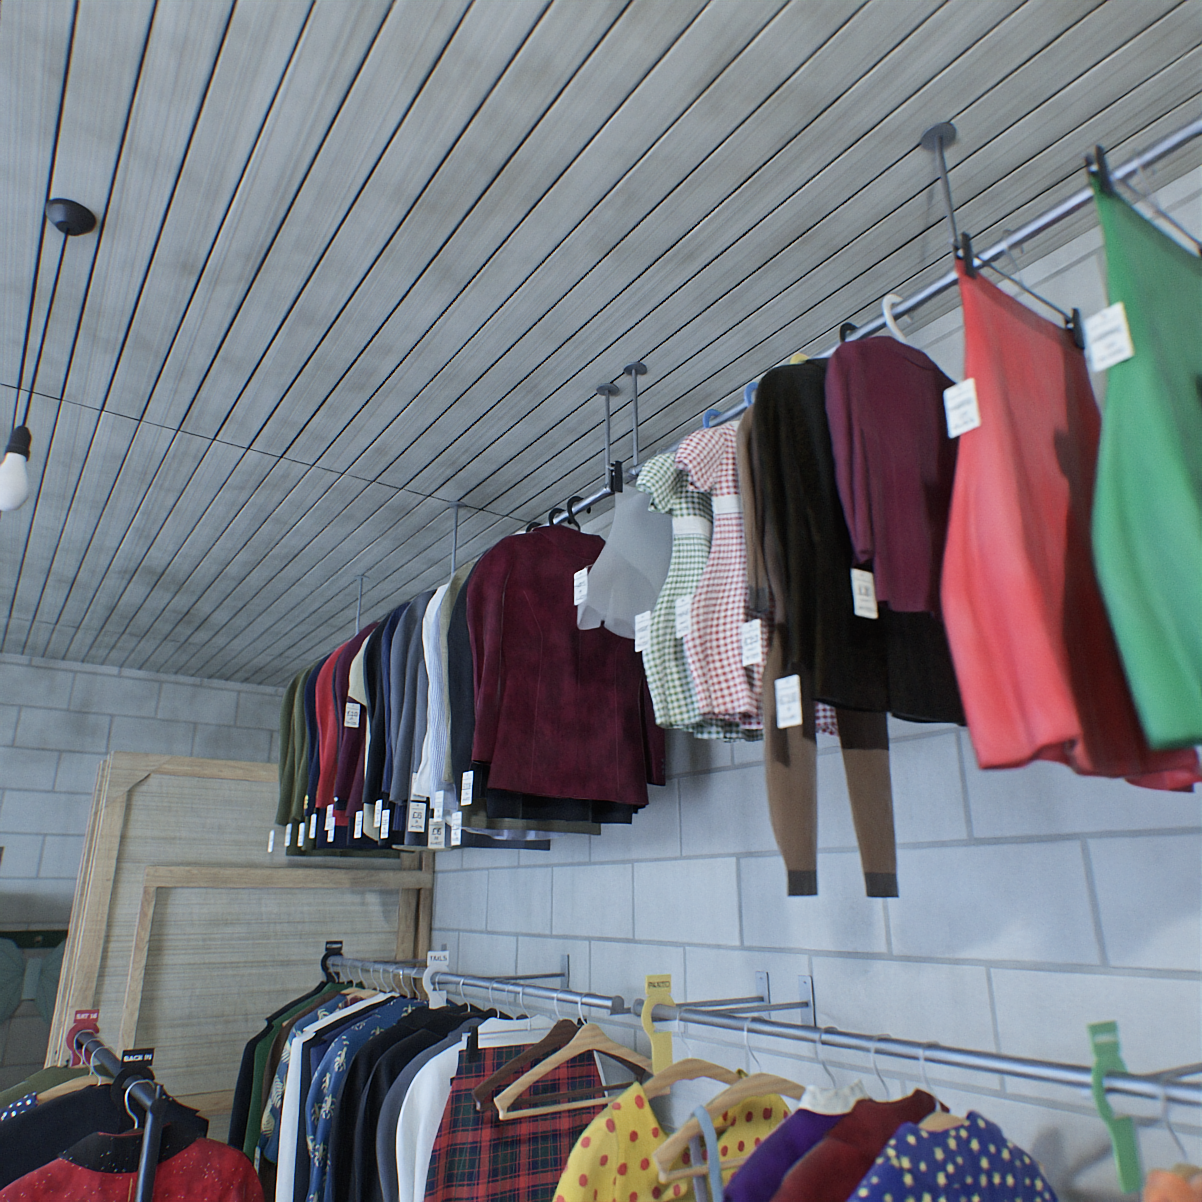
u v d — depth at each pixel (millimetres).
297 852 3250
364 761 2772
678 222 1789
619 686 2276
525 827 2257
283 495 2998
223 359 2244
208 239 1835
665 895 2515
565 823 2335
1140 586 962
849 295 2007
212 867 3259
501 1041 2137
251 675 5423
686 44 1416
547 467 2808
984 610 1123
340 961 3129
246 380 2335
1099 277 1778
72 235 1774
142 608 4167
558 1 1348
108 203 1741
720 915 2324
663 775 2287
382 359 2244
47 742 4933
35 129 1572
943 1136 1233
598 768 2180
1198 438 1097
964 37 1405
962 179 1683
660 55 1435
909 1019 1829
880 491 1390
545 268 1919
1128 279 1091
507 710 2071
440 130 1575
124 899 3115
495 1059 2066
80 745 5020
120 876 3125
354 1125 2289
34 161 1640
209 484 2918
